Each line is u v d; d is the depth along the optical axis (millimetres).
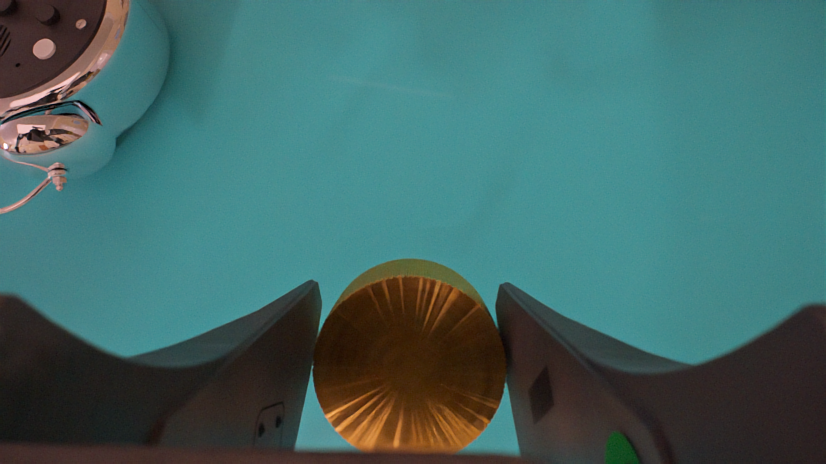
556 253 274
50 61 255
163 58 301
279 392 114
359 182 292
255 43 322
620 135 289
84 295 286
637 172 282
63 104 259
